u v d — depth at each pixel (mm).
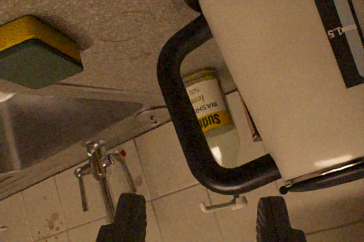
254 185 362
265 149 842
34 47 384
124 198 190
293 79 314
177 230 957
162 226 980
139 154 1019
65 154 975
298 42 310
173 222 963
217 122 662
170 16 478
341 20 304
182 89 389
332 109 303
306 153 317
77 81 580
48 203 1201
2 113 1011
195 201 931
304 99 311
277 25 316
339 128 302
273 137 340
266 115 339
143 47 537
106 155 907
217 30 367
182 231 949
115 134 933
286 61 315
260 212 187
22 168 996
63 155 979
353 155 300
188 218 941
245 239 864
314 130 310
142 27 483
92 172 917
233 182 363
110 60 545
